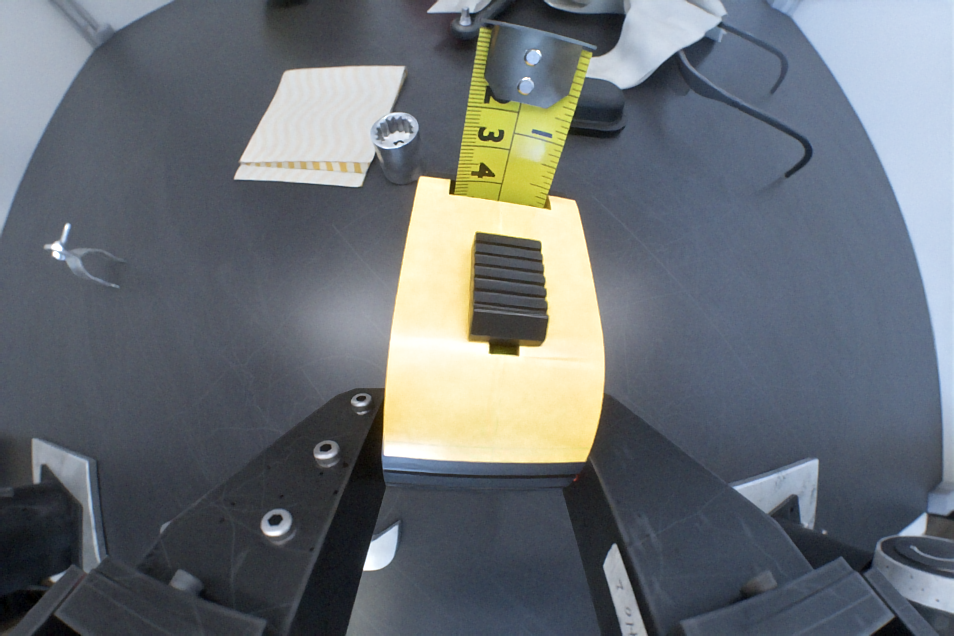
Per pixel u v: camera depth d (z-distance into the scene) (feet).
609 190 0.756
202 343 0.670
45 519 0.412
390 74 0.795
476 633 0.549
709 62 0.898
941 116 0.505
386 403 0.202
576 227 0.278
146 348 0.664
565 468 0.232
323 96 0.800
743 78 0.893
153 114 0.841
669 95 0.840
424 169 0.755
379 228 0.728
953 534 2.539
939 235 0.634
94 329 0.671
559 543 0.596
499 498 0.616
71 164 0.818
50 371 0.636
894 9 0.516
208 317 0.683
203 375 0.655
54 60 0.810
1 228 0.758
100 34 0.983
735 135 0.819
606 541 0.177
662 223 0.741
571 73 0.202
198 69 0.883
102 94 0.910
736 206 0.760
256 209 0.741
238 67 0.868
